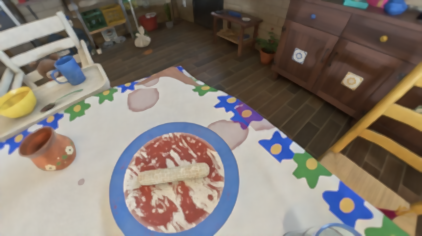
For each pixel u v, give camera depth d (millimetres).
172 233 242
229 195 279
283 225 257
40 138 318
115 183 297
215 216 257
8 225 259
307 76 1380
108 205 289
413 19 739
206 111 438
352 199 253
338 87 1199
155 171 302
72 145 343
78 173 333
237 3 2040
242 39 1922
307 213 261
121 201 276
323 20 1041
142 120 433
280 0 1586
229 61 2022
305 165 311
